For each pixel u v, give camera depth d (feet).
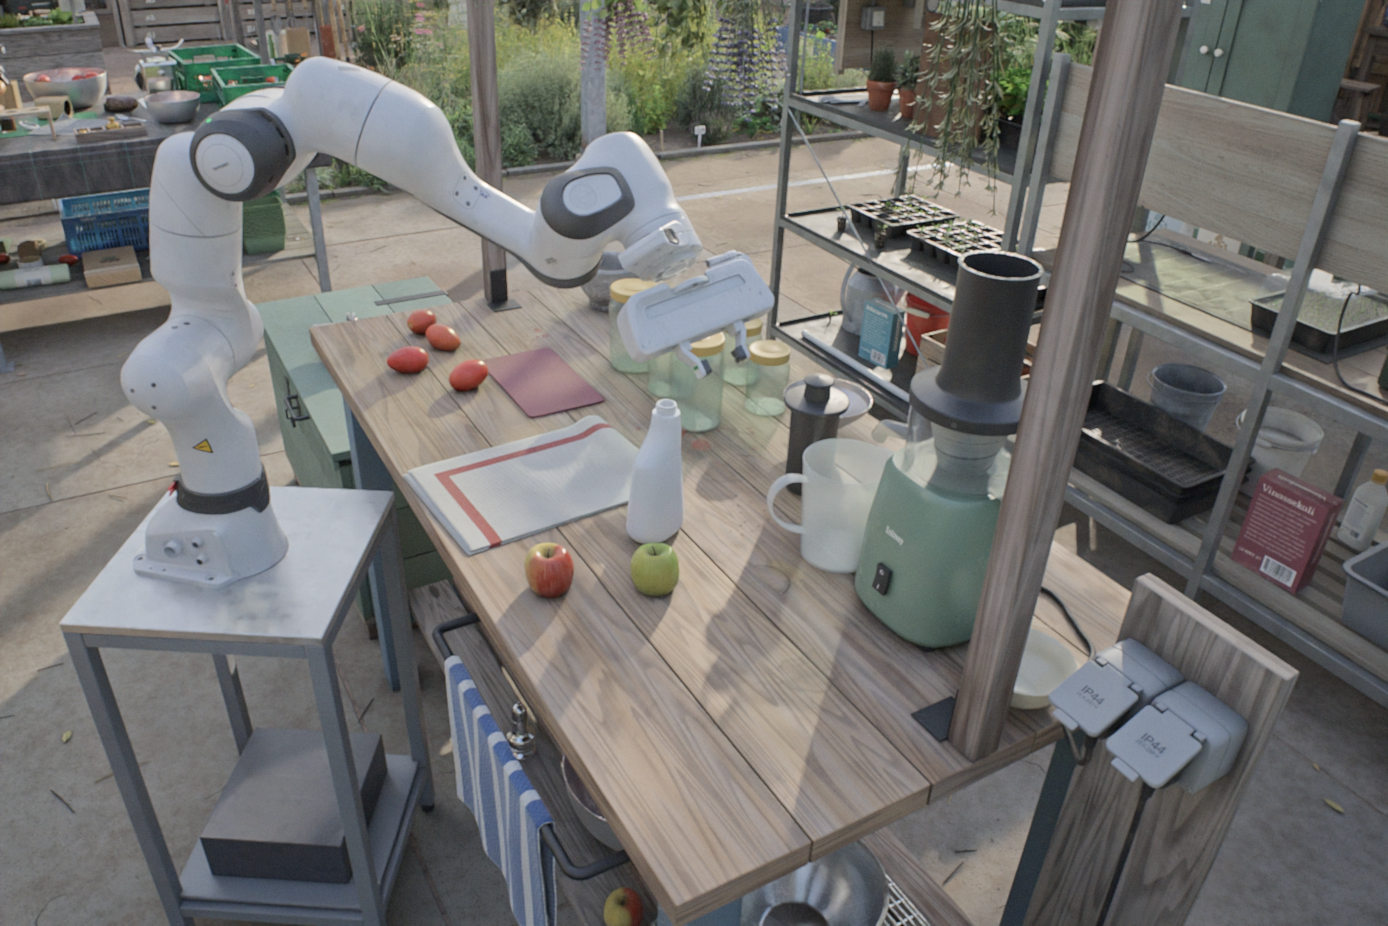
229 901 5.702
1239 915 6.367
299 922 5.712
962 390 3.723
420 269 15.601
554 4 5.274
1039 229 18.427
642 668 3.959
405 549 8.010
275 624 4.703
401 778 6.507
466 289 14.946
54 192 11.618
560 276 4.348
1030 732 3.729
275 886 5.779
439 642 4.409
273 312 9.416
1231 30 12.749
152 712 7.559
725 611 4.274
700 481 5.142
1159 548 8.482
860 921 5.210
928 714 3.781
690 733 3.676
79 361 12.557
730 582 4.444
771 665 3.999
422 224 17.436
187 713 7.568
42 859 6.401
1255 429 7.511
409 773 6.545
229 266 4.332
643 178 4.144
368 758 6.206
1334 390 6.992
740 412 5.785
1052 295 2.811
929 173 21.428
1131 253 9.232
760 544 4.695
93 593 4.836
